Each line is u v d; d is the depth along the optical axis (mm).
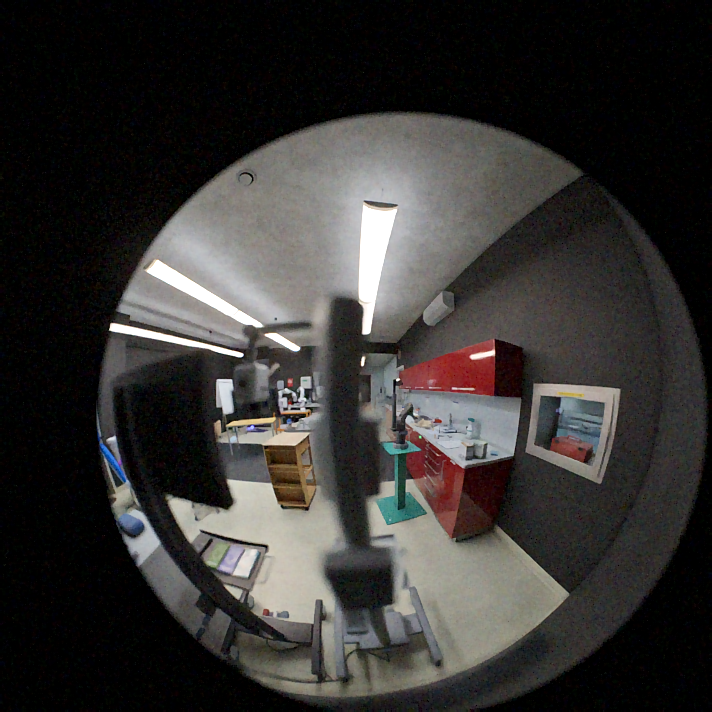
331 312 166
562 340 794
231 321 2348
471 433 1787
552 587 604
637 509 193
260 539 1079
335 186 521
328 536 1359
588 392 654
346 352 181
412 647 432
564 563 611
